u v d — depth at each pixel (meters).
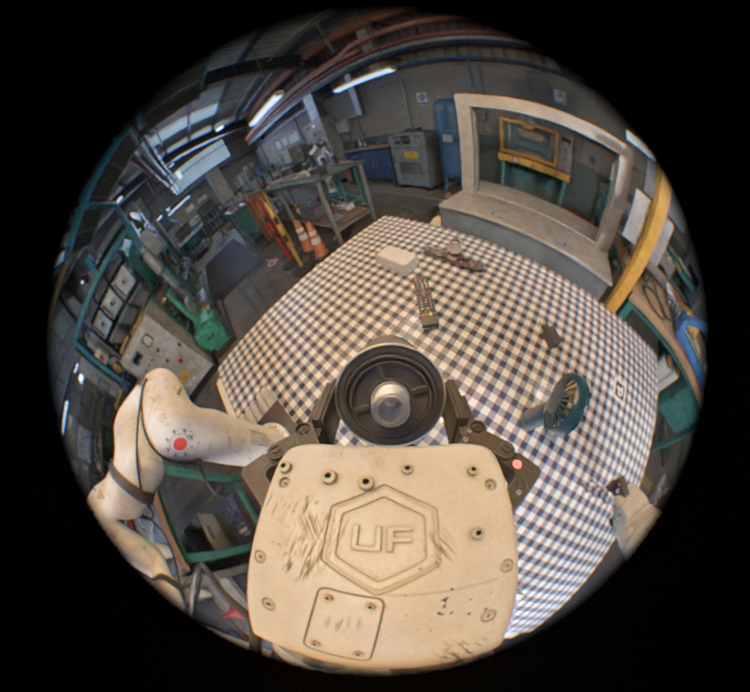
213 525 0.642
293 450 0.079
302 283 0.764
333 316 0.627
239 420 0.301
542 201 0.724
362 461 0.074
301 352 0.583
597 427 0.264
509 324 0.477
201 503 0.947
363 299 0.636
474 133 0.553
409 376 0.136
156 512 0.222
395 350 0.134
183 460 0.166
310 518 0.050
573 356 0.377
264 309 1.967
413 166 2.479
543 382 0.377
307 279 0.770
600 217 0.983
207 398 1.535
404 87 1.481
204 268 3.763
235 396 0.555
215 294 2.647
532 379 0.390
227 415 0.279
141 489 0.077
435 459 0.071
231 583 0.211
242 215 2.521
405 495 0.059
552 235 0.557
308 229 1.898
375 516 0.052
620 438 0.209
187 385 1.423
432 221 1.181
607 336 0.357
